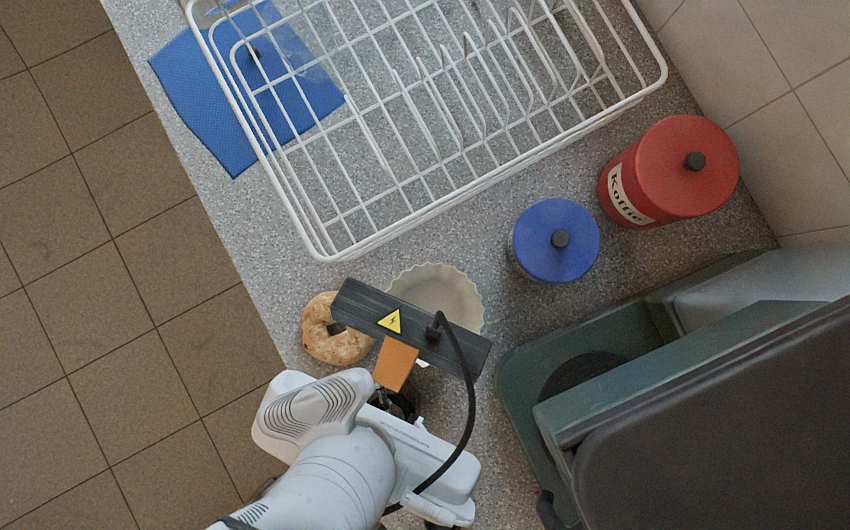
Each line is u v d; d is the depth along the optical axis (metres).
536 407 0.360
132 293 1.554
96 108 1.598
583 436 0.281
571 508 0.581
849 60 0.447
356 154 0.662
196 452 1.518
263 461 1.516
